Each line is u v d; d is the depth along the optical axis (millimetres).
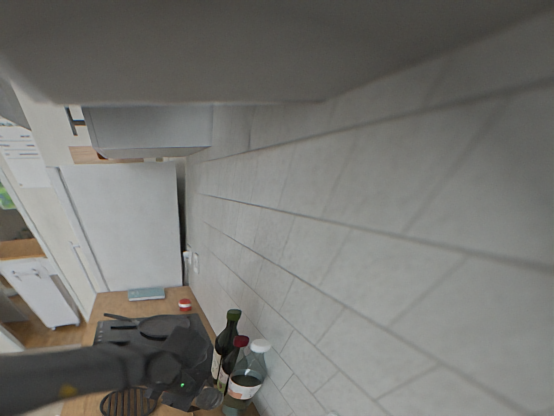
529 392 130
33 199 1223
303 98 210
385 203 185
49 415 1656
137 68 141
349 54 134
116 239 1010
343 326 253
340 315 254
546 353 122
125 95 186
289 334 364
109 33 106
